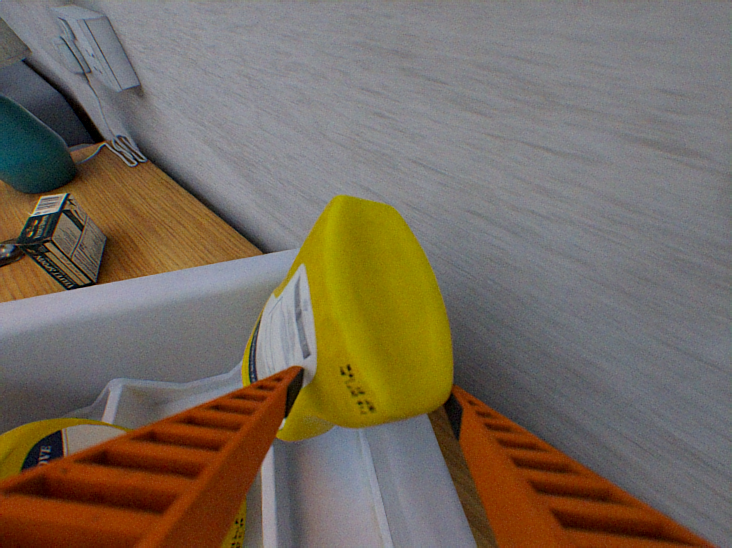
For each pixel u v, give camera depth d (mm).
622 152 127
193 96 381
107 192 587
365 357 98
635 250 144
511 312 219
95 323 212
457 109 164
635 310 159
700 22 96
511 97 143
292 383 109
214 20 265
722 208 116
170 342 247
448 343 119
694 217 123
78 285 422
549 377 230
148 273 448
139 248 483
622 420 205
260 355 186
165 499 53
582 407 224
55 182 588
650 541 53
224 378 300
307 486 253
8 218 539
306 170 299
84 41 438
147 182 608
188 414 79
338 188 279
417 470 140
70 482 54
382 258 128
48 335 209
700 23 96
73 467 56
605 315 172
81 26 416
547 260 177
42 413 264
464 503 266
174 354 260
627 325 166
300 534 233
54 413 272
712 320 138
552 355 215
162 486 54
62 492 54
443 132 177
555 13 117
